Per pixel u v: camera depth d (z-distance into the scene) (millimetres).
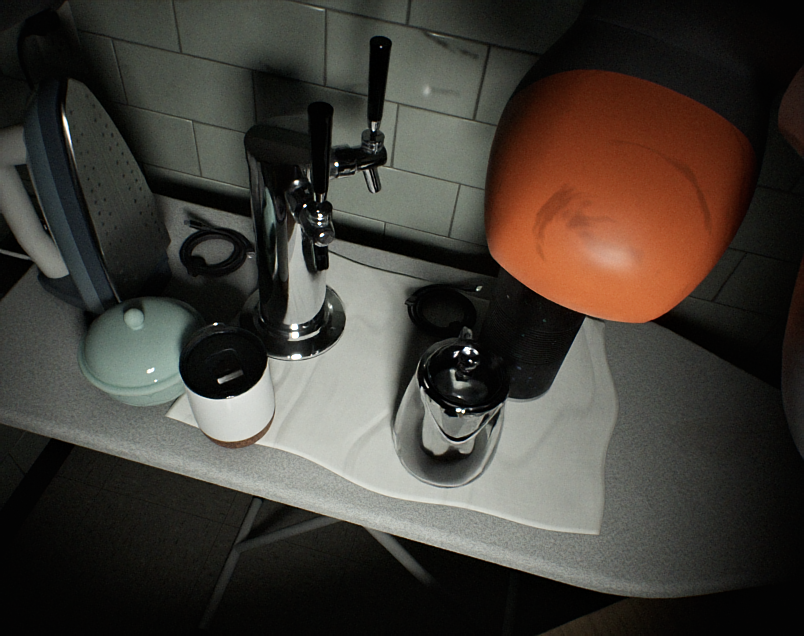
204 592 1405
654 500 680
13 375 697
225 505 1535
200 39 850
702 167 273
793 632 753
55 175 604
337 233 1048
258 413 627
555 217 278
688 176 271
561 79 292
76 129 585
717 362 813
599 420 737
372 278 844
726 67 277
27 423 669
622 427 735
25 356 714
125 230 682
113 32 874
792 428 235
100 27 873
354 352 764
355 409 713
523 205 286
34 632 1321
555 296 304
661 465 708
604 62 284
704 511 677
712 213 276
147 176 1057
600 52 287
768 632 775
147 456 658
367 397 725
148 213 722
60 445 1528
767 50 258
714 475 707
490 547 630
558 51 307
